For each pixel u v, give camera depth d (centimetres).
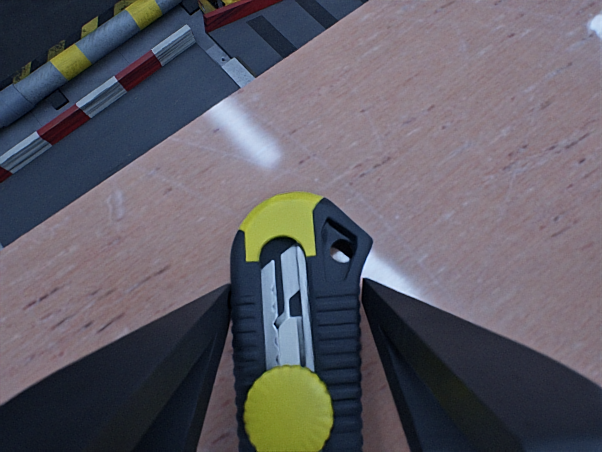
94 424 5.2
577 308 12.1
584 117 13.8
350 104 14.4
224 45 84.0
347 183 13.6
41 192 76.8
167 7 104.4
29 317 12.9
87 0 111.7
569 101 14.0
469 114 14.0
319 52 15.0
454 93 14.3
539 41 14.7
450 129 13.9
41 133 75.7
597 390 5.4
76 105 77.0
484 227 12.9
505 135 13.7
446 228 13.0
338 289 11.0
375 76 14.6
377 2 15.5
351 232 11.4
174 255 13.2
